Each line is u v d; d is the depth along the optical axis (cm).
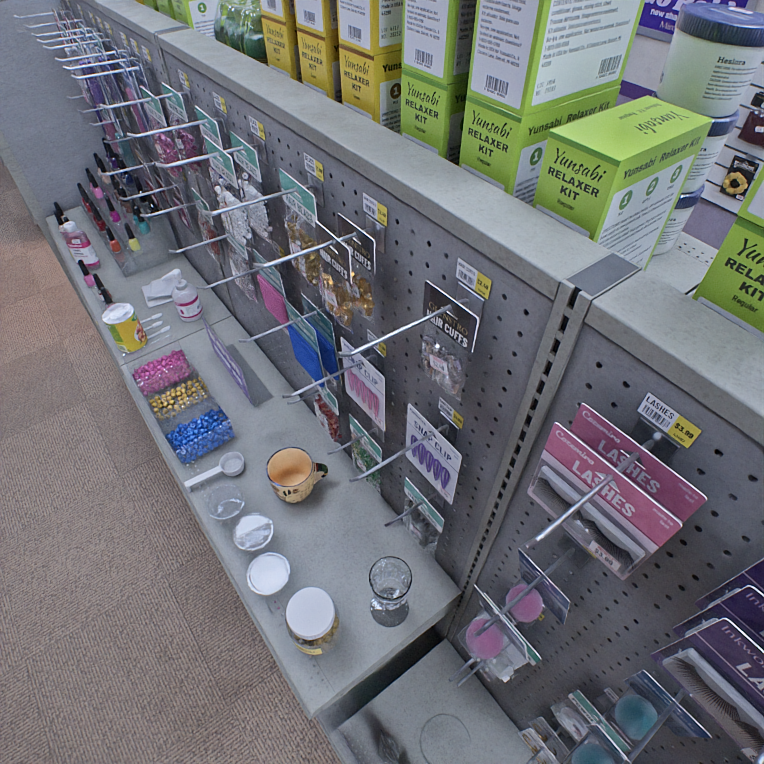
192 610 165.4
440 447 61.8
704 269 59.4
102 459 204.9
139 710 145.5
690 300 35.6
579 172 40.4
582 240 40.6
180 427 108.0
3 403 224.6
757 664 26.4
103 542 181.0
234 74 68.4
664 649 33.7
